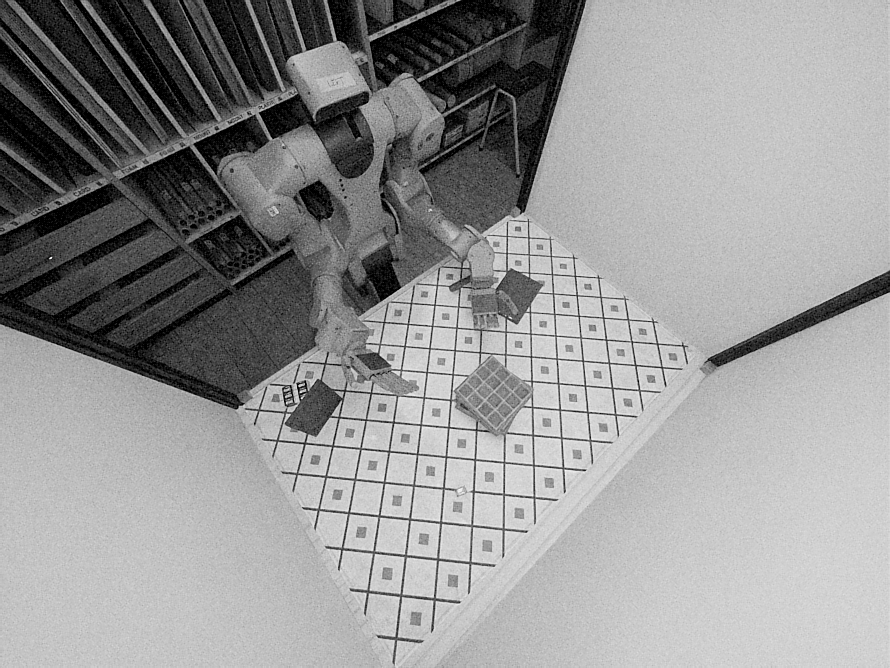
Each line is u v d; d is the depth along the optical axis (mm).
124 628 350
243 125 1746
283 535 754
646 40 705
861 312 642
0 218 1154
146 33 1102
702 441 695
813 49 544
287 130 1868
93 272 1431
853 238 639
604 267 1171
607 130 880
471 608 794
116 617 351
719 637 330
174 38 1364
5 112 1066
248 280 2052
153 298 1845
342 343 750
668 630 381
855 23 500
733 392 780
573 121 939
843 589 284
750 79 620
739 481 502
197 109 1321
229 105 1357
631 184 917
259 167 670
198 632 419
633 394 1008
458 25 1979
